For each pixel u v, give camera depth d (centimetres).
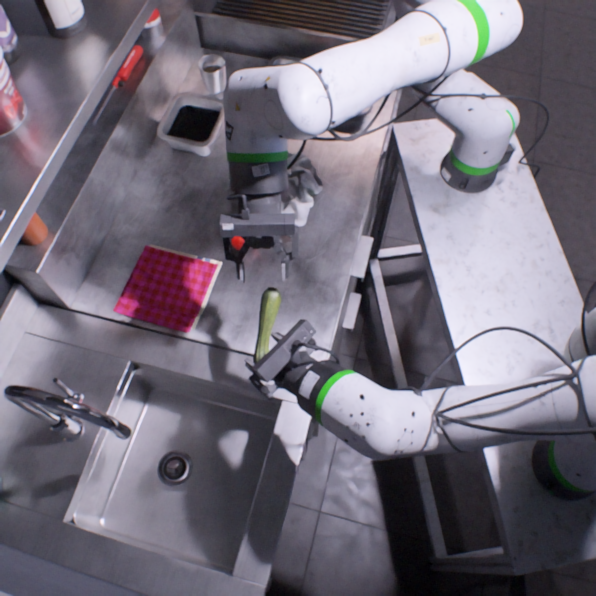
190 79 162.0
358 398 81.8
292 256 97.8
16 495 111.2
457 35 85.9
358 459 201.6
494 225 143.7
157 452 134.7
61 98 84.7
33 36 91.4
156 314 128.4
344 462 201.2
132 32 92.6
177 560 106.0
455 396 85.0
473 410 81.7
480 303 133.9
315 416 87.8
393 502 195.1
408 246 225.0
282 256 97.8
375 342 221.5
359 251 146.8
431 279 140.8
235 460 133.7
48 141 80.9
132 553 106.5
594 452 95.8
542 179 256.4
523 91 281.1
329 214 140.9
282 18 175.1
